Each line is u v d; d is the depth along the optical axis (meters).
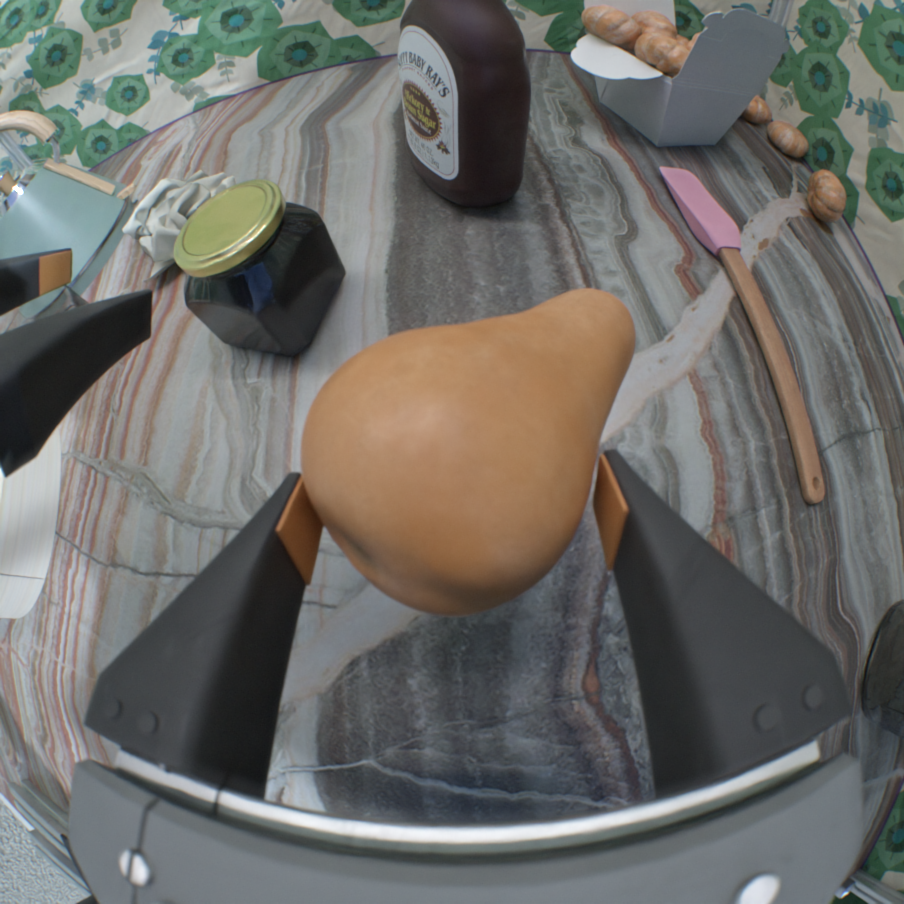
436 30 0.137
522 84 0.166
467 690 0.198
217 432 0.244
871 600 0.177
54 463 0.245
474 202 0.254
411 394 0.072
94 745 0.192
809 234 0.255
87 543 0.234
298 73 0.374
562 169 0.280
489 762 0.186
